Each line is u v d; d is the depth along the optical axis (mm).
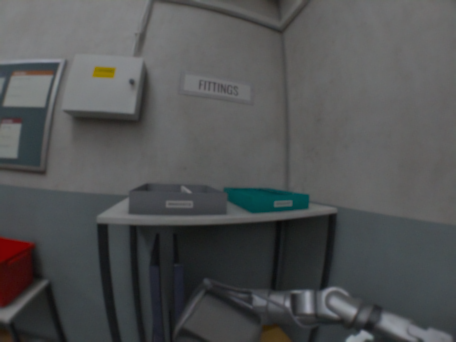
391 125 487
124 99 716
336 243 674
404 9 372
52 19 681
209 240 904
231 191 781
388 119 497
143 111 844
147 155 839
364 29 548
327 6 721
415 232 379
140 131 835
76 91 647
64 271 657
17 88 613
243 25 1062
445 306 230
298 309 230
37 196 648
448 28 256
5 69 581
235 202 724
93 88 673
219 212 541
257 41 1085
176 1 917
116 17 810
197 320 118
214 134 951
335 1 665
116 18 810
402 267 392
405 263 387
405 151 439
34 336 516
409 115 424
